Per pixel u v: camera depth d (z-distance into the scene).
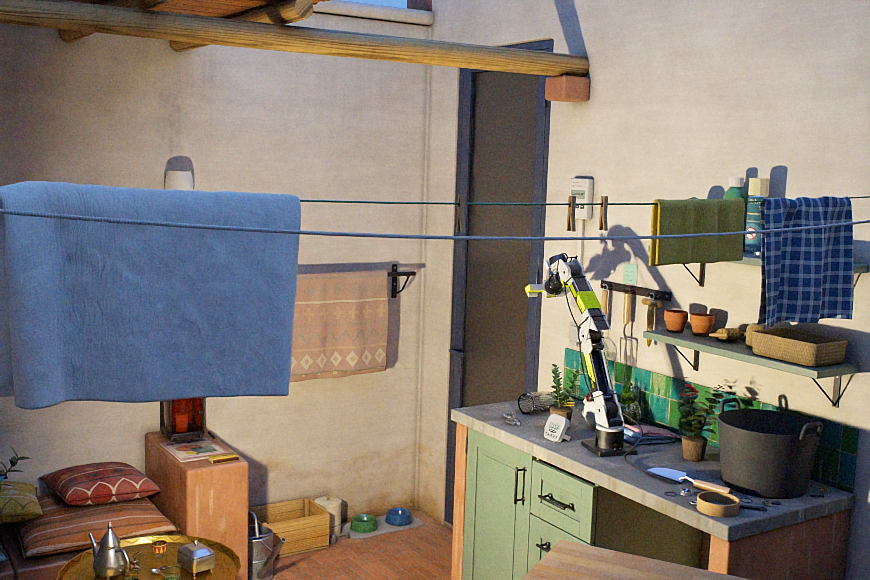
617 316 3.732
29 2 2.713
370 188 4.717
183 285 1.582
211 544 3.516
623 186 3.673
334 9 4.463
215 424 4.444
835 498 2.844
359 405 4.841
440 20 4.701
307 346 4.456
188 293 1.588
